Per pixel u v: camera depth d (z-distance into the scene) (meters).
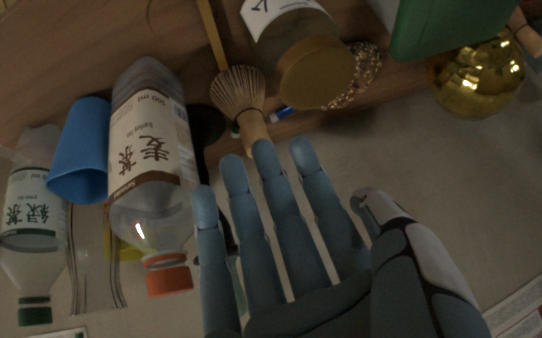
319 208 0.123
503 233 0.294
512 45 0.202
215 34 0.206
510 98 0.231
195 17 0.195
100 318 0.354
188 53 0.225
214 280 0.097
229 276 0.102
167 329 0.333
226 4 0.193
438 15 0.155
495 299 0.261
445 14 0.155
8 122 0.199
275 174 0.135
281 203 0.129
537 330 0.222
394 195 0.356
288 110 0.339
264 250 0.112
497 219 0.304
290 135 0.422
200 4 0.177
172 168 0.165
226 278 0.100
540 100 0.360
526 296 0.247
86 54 0.183
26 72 0.168
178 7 0.181
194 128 0.299
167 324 0.336
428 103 0.407
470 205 0.323
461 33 0.180
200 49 0.226
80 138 0.186
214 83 0.262
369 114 0.420
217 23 0.207
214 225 0.113
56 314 0.369
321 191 0.125
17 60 0.155
